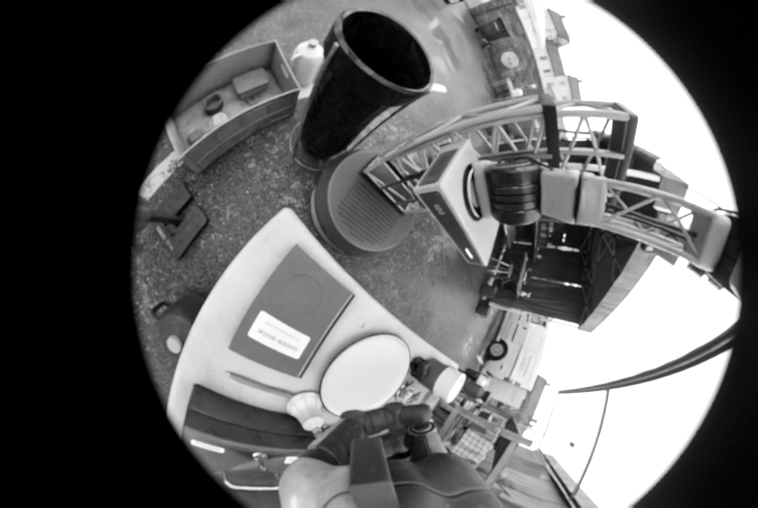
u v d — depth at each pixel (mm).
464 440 482
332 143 478
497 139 383
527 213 297
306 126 365
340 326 262
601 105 128
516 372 3807
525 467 355
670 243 94
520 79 2299
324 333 225
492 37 1270
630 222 261
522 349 4185
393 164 523
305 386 199
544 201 274
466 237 412
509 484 422
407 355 414
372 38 166
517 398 3431
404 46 219
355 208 638
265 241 145
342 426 70
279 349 160
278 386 156
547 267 3048
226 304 101
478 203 409
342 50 110
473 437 494
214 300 86
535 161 248
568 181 202
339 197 568
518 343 4362
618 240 1679
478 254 479
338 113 315
